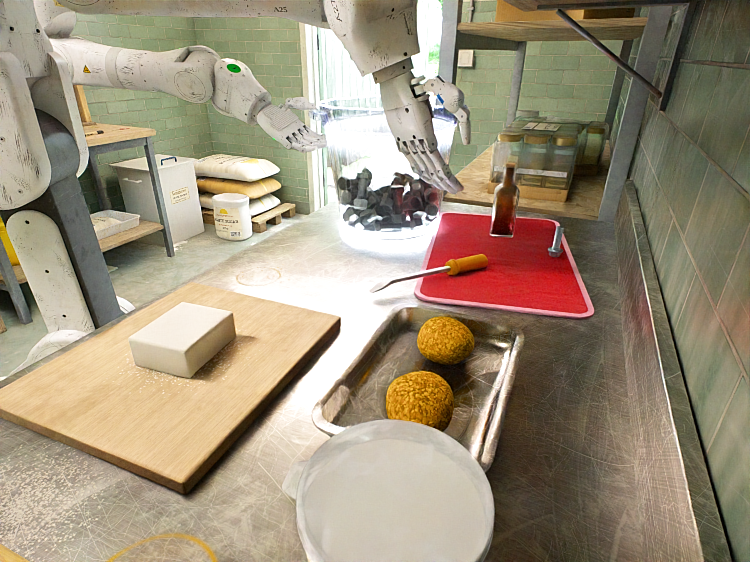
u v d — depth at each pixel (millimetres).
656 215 607
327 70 4955
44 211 854
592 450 403
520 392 470
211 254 3056
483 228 899
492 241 836
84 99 2724
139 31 3140
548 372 500
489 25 990
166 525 337
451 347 480
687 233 438
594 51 2578
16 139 756
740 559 227
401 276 660
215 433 395
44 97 869
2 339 2146
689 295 391
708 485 265
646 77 914
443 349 482
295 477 374
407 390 397
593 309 615
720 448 272
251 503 353
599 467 386
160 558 315
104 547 323
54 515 345
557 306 622
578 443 410
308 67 3306
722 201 358
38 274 894
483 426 424
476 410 444
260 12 589
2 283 2208
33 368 501
